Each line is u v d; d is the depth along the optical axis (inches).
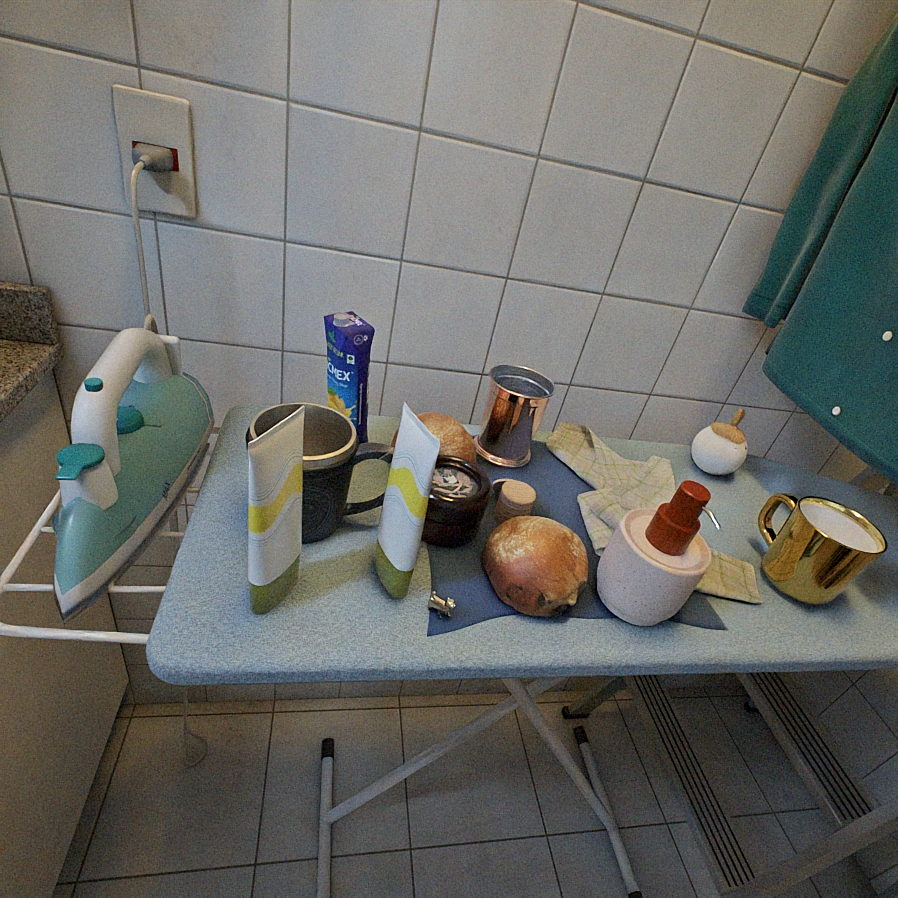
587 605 20.23
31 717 29.30
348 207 26.29
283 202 25.74
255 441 13.42
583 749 51.64
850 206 24.55
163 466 19.94
